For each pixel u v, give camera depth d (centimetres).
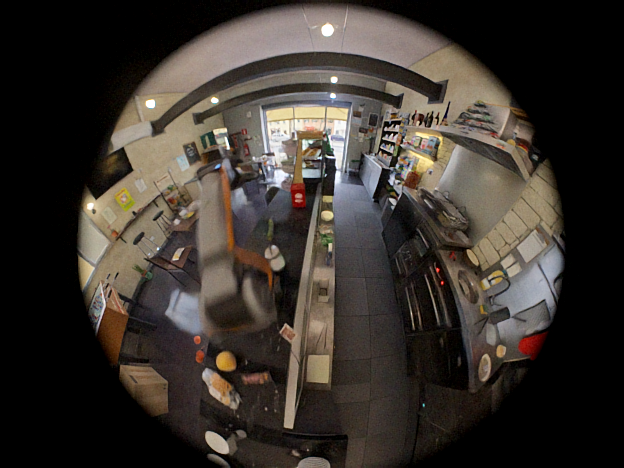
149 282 103.1
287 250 64.7
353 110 240.1
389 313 123.3
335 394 67.5
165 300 96.9
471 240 71.9
